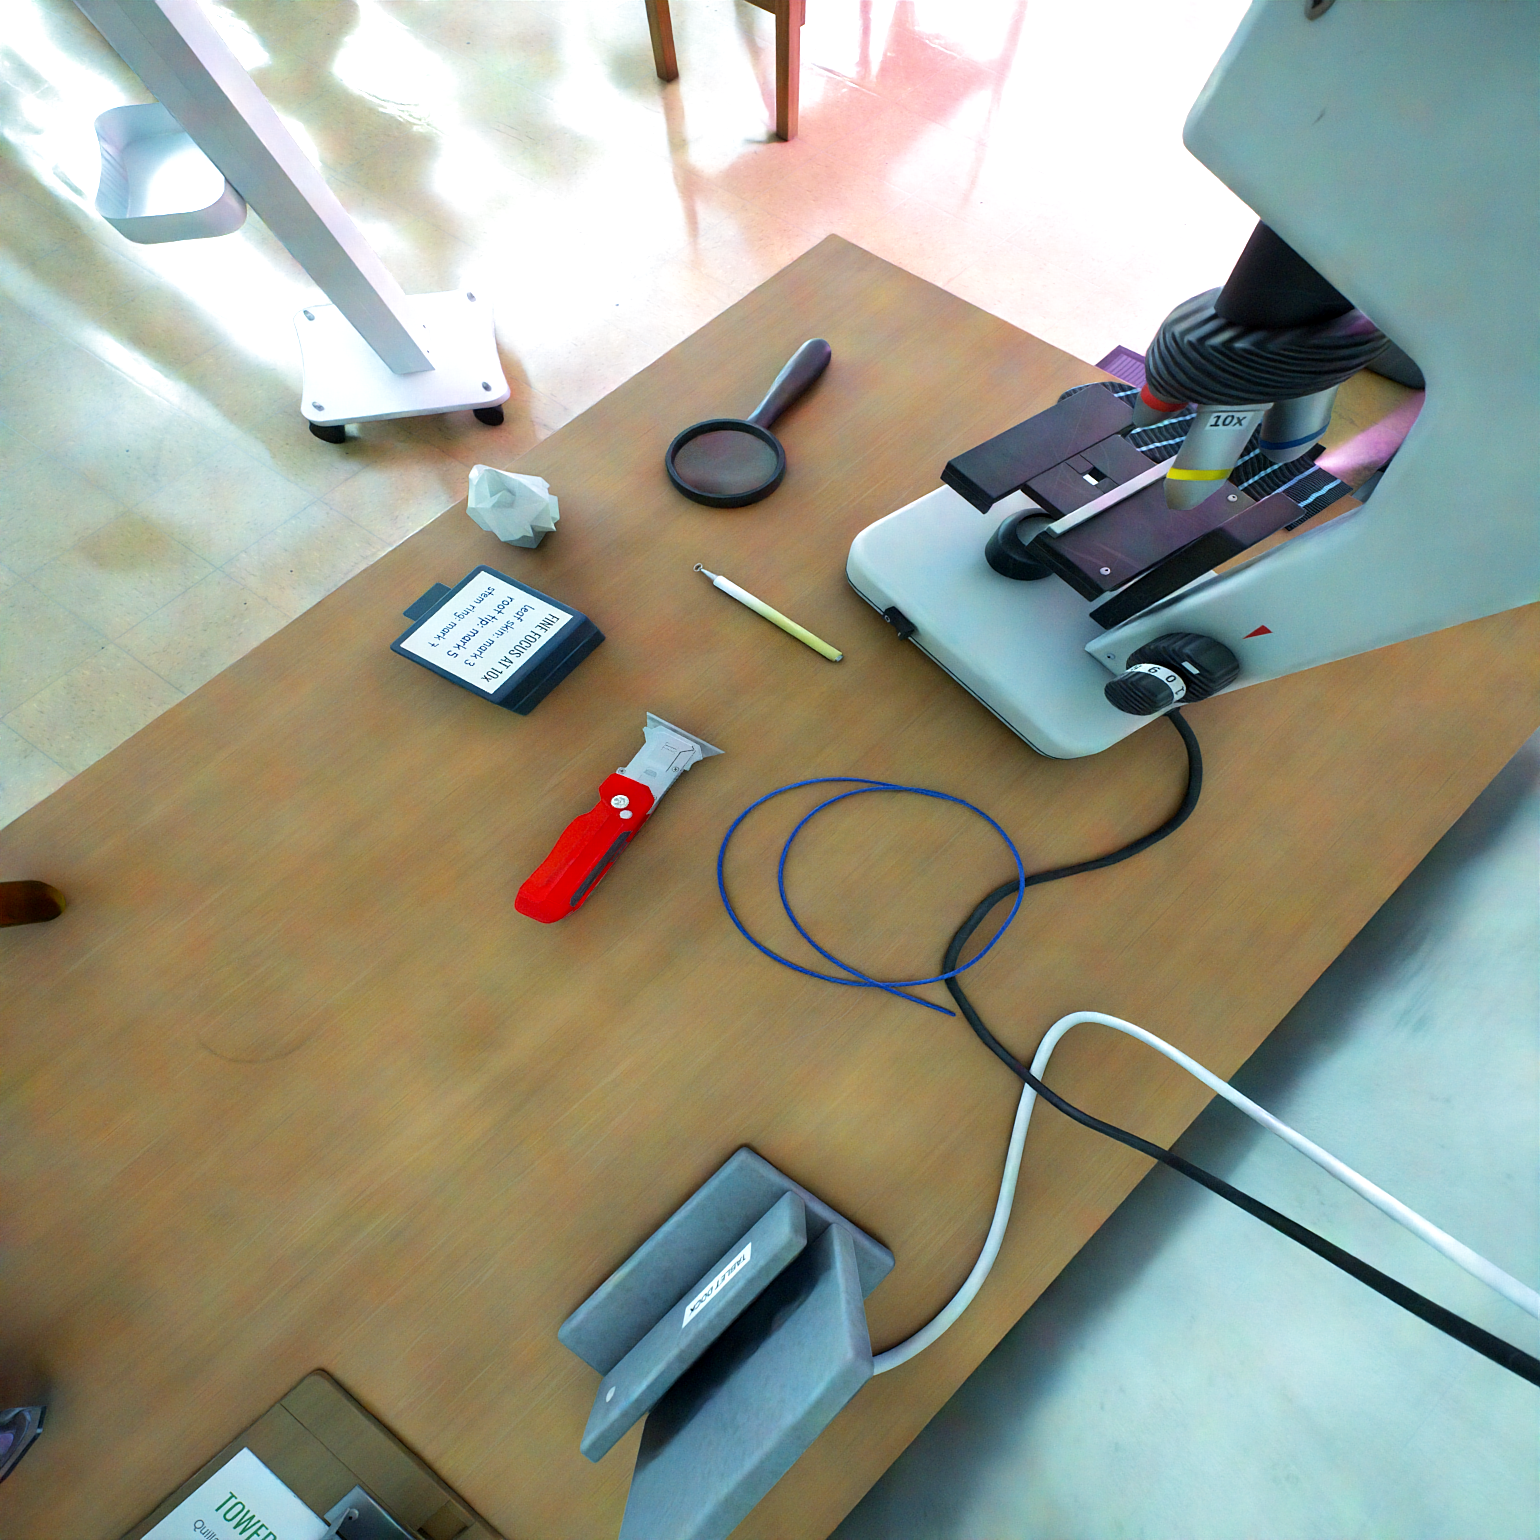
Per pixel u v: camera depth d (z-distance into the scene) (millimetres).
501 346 1303
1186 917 323
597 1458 237
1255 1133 314
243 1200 294
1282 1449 214
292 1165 297
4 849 329
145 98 1453
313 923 322
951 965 311
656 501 376
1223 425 173
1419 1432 195
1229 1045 310
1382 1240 241
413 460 1243
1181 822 328
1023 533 298
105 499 1222
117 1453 272
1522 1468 176
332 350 1199
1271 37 112
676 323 1317
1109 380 396
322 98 1454
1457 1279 217
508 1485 270
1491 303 117
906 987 315
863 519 374
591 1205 294
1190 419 385
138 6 659
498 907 324
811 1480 271
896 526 322
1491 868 338
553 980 316
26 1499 269
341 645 355
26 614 1168
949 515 323
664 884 326
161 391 1277
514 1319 284
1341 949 320
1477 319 120
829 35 1503
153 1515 265
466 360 1195
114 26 671
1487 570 150
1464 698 350
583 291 1335
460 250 1358
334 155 1416
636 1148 299
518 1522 267
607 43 1495
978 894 326
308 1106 303
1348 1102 293
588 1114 302
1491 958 299
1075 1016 303
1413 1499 186
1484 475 137
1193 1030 311
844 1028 311
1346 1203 260
